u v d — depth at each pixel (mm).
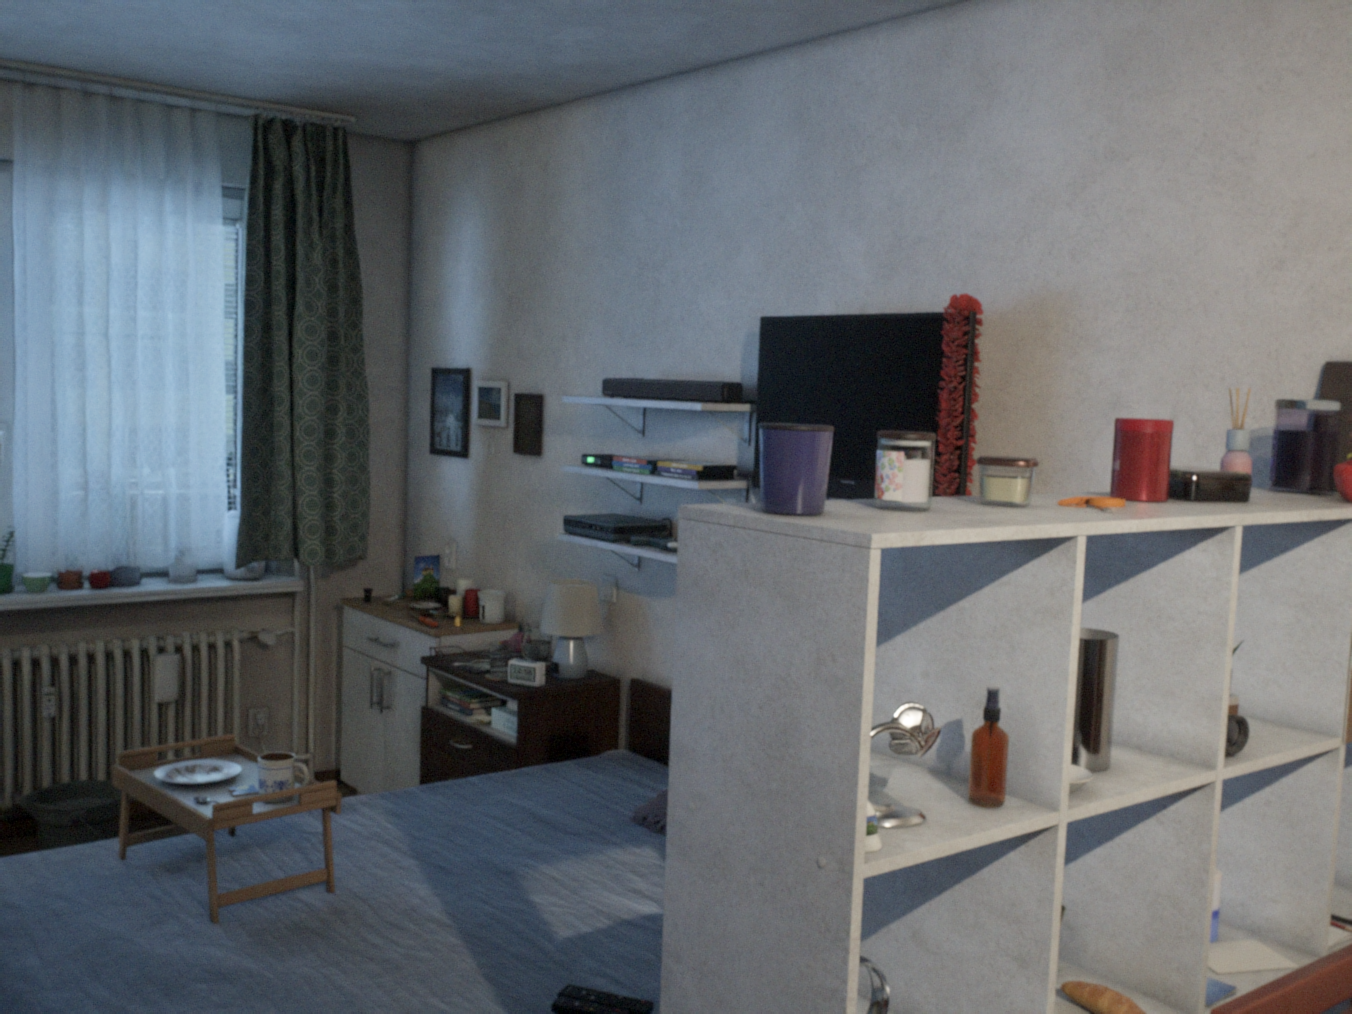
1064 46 3007
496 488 5011
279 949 2705
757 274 3835
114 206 4857
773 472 1610
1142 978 2038
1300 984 1752
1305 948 2216
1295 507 2070
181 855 3205
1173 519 1796
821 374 3472
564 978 2623
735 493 3938
